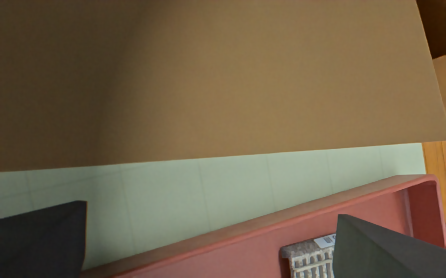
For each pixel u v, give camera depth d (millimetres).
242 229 567
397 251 146
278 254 612
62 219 148
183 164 566
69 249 154
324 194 647
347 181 663
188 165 569
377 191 635
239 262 590
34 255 133
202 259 570
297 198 630
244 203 598
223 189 587
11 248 127
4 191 489
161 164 555
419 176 671
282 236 615
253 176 604
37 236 135
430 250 149
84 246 165
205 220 577
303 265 615
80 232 161
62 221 147
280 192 619
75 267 160
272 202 614
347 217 170
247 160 600
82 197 520
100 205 527
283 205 621
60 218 148
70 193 515
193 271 565
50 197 507
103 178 529
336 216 650
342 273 168
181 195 565
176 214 562
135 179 543
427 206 688
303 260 615
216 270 577
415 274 133
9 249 127
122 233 537
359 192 639
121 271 498
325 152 649
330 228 645
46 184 505
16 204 494
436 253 147
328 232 644
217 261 578
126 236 538
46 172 505
